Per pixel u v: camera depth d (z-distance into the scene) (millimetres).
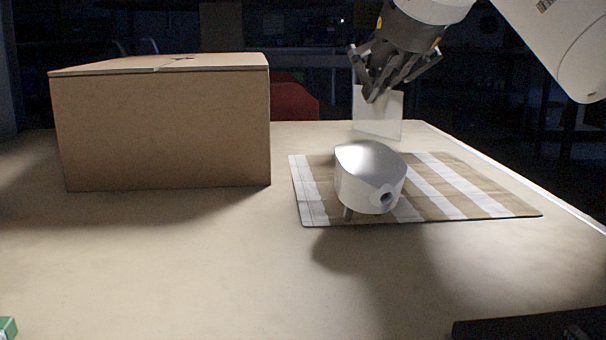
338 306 220
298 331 201
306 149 520
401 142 554
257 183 395
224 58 466
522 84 3805
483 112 3858
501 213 329
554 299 219
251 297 228
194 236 297
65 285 234
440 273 249
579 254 265
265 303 223
